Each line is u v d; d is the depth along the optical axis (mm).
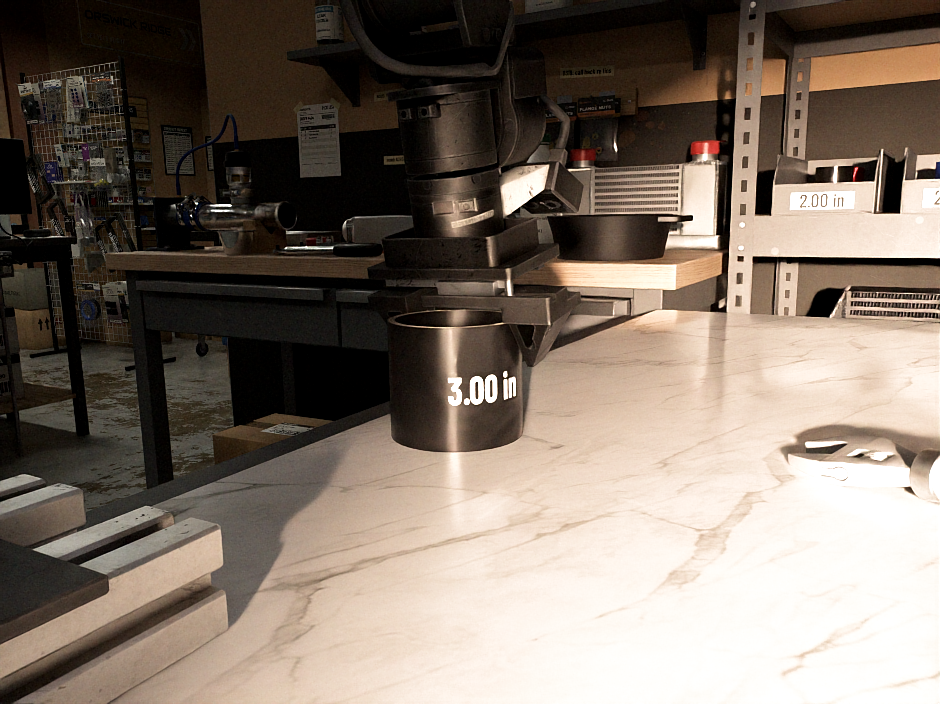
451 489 415
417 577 317
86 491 2901
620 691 241
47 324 6027
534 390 634
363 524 372
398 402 491
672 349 799
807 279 1739
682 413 555
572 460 458
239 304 1794
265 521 378
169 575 255
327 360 2506
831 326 922
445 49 457
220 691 245
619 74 1877
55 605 210
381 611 291
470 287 472
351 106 2293
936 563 322
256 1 2410
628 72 1865
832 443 449
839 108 1653
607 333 906
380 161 2273
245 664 260
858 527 358
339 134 2333
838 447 448
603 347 818
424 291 547
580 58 1919
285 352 2464
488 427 479
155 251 2011
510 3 477
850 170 1376
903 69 1585
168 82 10267
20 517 291
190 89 10565
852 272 1691
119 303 5211
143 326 1985
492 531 360
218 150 2599
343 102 2306
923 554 330
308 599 301
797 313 1761
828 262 1712
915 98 1583
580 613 287
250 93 2485
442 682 247
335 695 242
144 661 249
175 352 5747
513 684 245
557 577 315
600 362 741
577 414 558
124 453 3349
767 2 1246
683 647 264
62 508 304
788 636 270
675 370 698
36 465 3217
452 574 319
